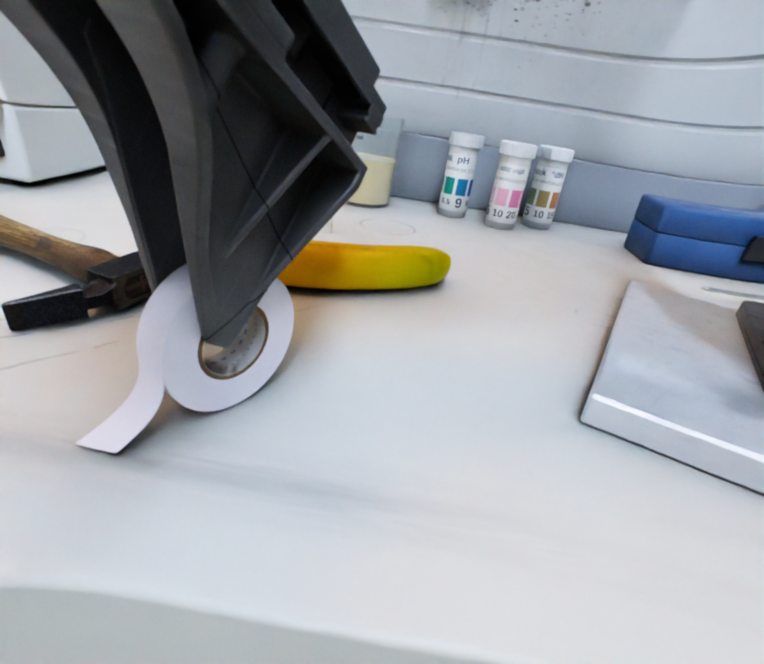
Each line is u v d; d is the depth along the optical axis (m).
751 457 0.183
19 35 0.415
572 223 0.633
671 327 0.294
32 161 0.432
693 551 0.156
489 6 0.561
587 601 0.134
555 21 0.562
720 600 0.143
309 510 0.151
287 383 0.212
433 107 0.616
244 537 0.139
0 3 0.123
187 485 0.153
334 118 0.156
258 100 0.137
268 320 0.188
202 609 0.120
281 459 0.169
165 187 0.155
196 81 0.105
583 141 0.616
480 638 0.121
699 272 0.488
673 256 0.485
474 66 0.591
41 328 0.225
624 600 0.136
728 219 0.462
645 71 0.575
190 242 0.139
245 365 0.189
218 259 0.149
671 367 0.242
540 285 0.384
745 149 0.603
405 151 0.614
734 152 0.605
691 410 0.206
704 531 0.165
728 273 0.484
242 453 0.169
